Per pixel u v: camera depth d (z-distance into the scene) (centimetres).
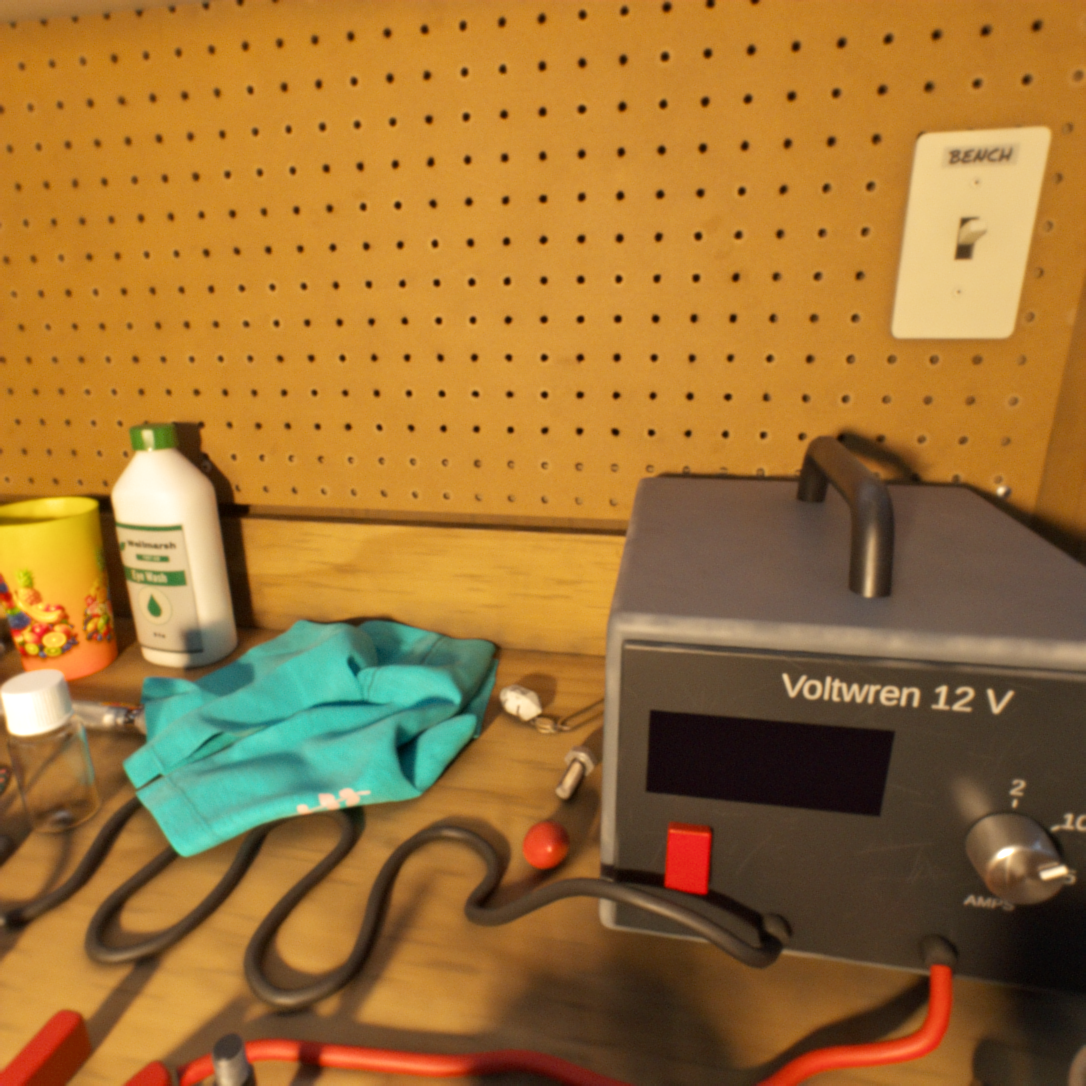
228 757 43.6
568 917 33.5
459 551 57.7
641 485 44.9
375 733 42.4
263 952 31.9
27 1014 29.2
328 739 44.3
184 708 47.1
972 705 24.3
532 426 52.8
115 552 64.5
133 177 53.1
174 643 56.3
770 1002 29.2
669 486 44.3
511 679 54.9
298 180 50.6
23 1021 28.9
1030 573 29.7
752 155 44.6
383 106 48.0
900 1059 25.6
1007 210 42.4
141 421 59.1
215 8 48.2
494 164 47.8
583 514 54.1
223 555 58.0
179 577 54.5
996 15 40.2
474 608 59.0
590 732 48.0
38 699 37.2
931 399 47.1
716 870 28.4
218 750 45.6
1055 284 43.5
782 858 27.7
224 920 33.6
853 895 27.6
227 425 57.8
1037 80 40.7
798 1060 26.2
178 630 55.9
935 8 40.6
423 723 44.9
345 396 55.2
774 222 45.5
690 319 50.8
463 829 38.3
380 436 55.4
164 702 47.5
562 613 57.6
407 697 49.5
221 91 49.8
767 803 27.0
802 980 30.1
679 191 46.1
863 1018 28.5
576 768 42.4
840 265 45.5
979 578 29.2
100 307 56.7
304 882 34.9
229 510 63.1
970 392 46.3
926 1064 26.7
